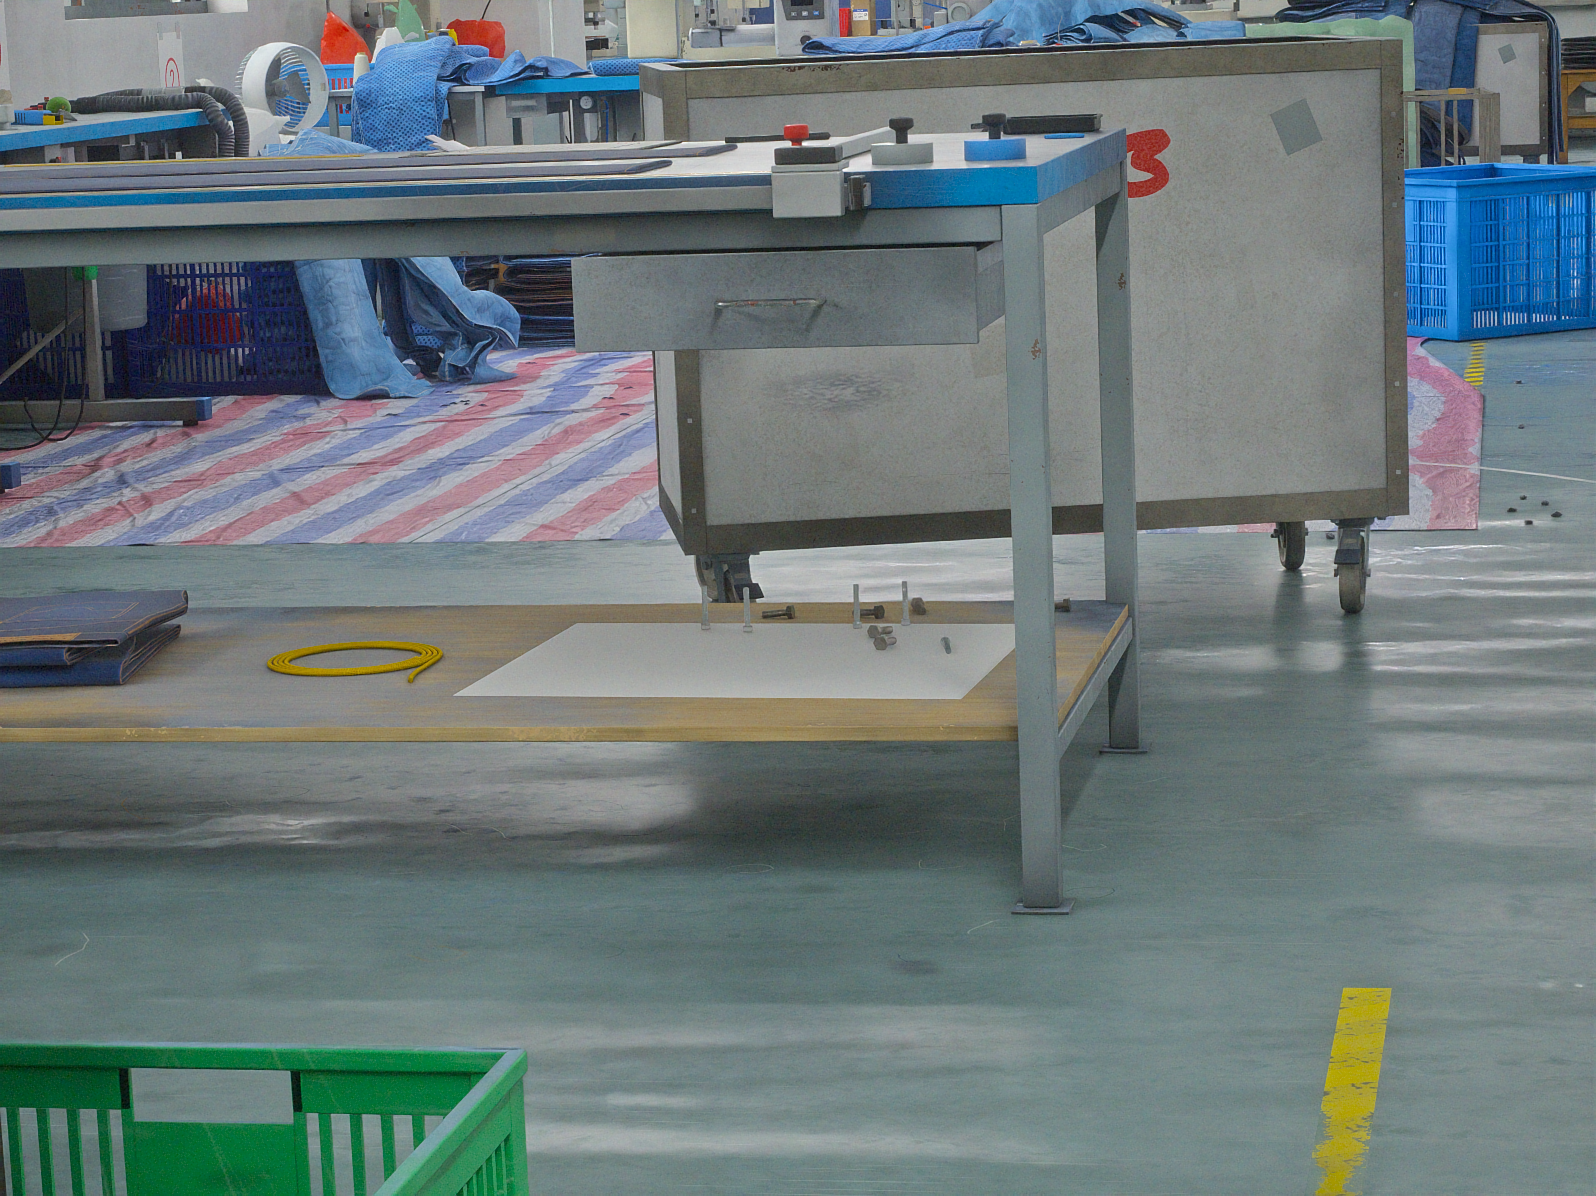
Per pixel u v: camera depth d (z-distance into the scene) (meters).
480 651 4.793
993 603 4.996
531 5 13.328
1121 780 4.815
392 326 10.125
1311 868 4.307
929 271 4.067
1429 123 15.885
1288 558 6.391
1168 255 5.846
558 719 4.324
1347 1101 3.422
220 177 4.426
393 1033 3.779
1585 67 18.153
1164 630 5.889
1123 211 4.870
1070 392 5.864
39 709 4.520
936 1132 3.382
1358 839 4.439
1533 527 6.784
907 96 5.764
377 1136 3.439
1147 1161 3.276
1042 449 4.071
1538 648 5.606
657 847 4.548
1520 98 16.288
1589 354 9.633
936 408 5.846
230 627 5.057
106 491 8.092
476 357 10.035
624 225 4.123
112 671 4.651
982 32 10.568
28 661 4.637
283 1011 3.879
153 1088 3.622
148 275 9.965
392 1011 3.861
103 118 9.236
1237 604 6.100
